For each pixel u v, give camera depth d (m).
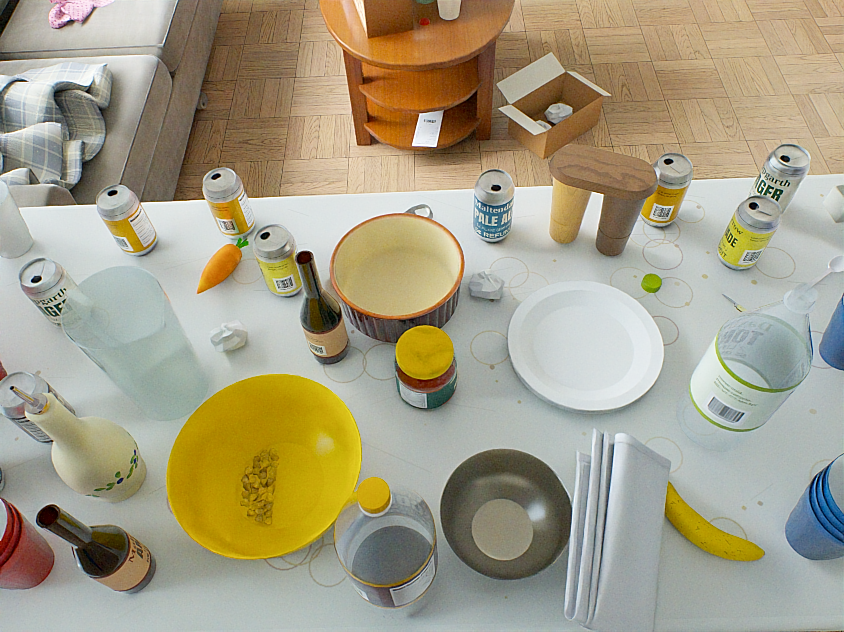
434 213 1.216
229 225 1.159
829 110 2.404
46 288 1.015
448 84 2.173
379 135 2.281
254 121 2.499
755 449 0.946
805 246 1.140
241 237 1.192
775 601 0.836
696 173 2.260
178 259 1.181
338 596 0.861
